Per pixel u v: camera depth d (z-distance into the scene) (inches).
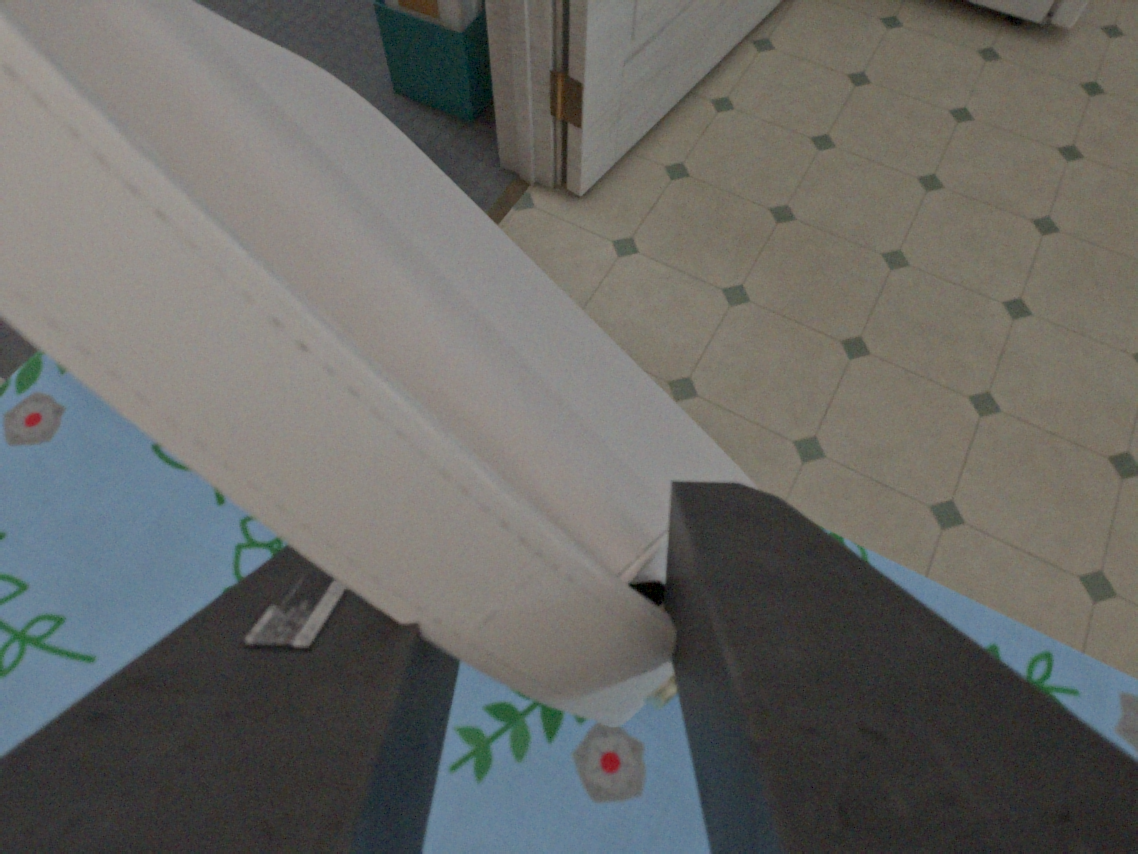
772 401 48.46
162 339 2.46
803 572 3.40
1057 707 2.62
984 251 54.67
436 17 53.86
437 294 5.38
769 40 65.77
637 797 12.11
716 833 3.01
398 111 60.89
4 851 2.09
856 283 53.13
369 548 2.85
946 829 2.15
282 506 2.71
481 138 59.54
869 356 50.21
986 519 44.80
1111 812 2.21
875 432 47.49
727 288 52.77
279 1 67.45
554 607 3.32
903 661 2.84
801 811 2.20
